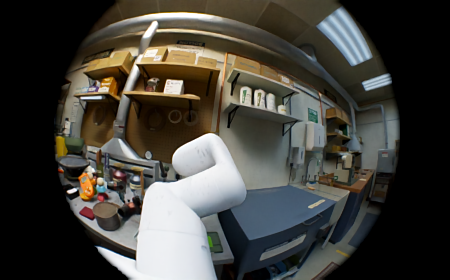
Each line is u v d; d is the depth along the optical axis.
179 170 0.261
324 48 1.002
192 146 0.268
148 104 0.823
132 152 0.698
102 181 0.336
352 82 1.343
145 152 0.723
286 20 0.825
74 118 0.541
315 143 1.137
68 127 0.419
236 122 1.041
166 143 0.852
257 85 1.038
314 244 0.455
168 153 0.850
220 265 0.267
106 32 0.466
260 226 0.398
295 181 1.175
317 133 1.160
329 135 1.356
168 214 0.091
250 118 1.079
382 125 1.066
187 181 0.191
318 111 1.387
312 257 0.571
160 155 0.832
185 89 0.918
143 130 0.807
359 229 0.530
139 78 0.811
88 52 0.550
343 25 0.452
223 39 1.085
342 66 1.133
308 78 1.400
